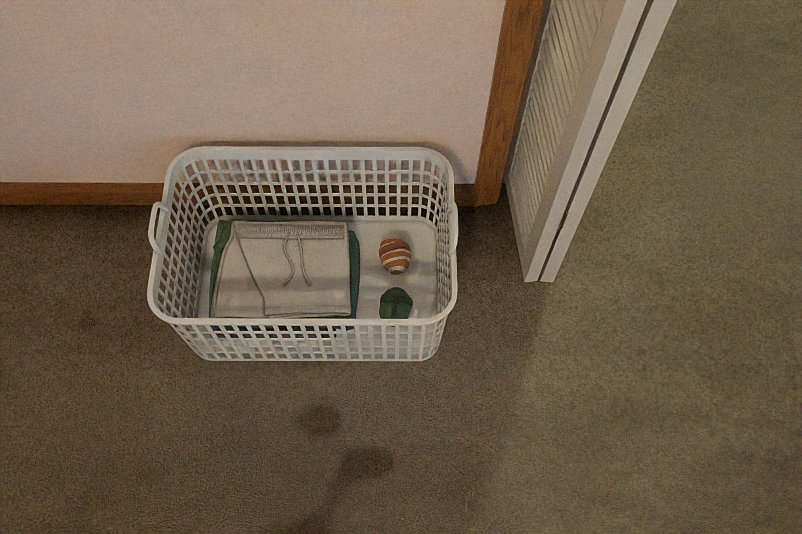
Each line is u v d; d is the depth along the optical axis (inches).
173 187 57.62
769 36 76.67
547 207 53.75
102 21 48.19
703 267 65.14
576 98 44.58
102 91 54.38
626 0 35.55
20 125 58.01
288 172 60.57
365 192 63.05
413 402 59.82
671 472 57.48
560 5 47.08
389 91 54.33
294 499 56.53
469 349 61.79
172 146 60.47
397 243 63.18
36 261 65.22
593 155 47.14
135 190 65.68
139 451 58.07
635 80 40.69
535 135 56.47
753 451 58.20
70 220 67.01
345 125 57.95
